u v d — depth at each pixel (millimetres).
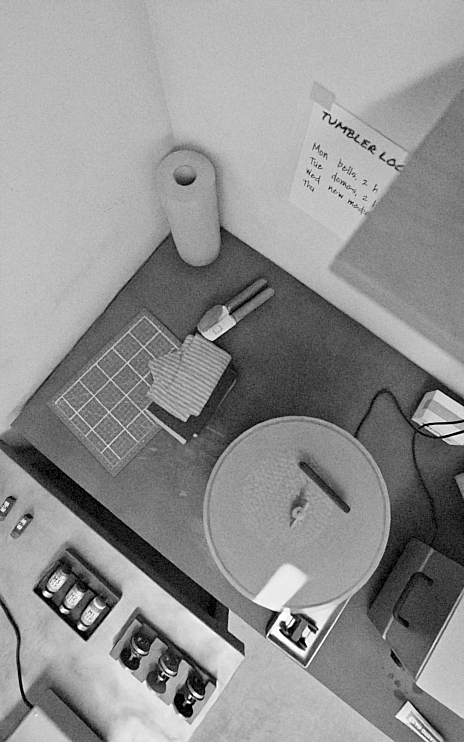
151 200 714
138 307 789
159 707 653
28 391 764
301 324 786
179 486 724
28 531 705
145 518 712
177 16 428
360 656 671
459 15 265
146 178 658
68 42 394
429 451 740
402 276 220
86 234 617
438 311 216
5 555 697
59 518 710
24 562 695
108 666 664
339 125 412
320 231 608
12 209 467
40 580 673
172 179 588
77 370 763
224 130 548
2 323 578
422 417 708
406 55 311
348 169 457
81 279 683
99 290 758
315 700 1441
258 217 698
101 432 738
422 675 487
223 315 768
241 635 1482
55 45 385
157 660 647
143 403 749
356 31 320
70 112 450
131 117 538
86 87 447
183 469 730
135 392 753
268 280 803
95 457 732
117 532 907
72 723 621
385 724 651
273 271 807
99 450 732
